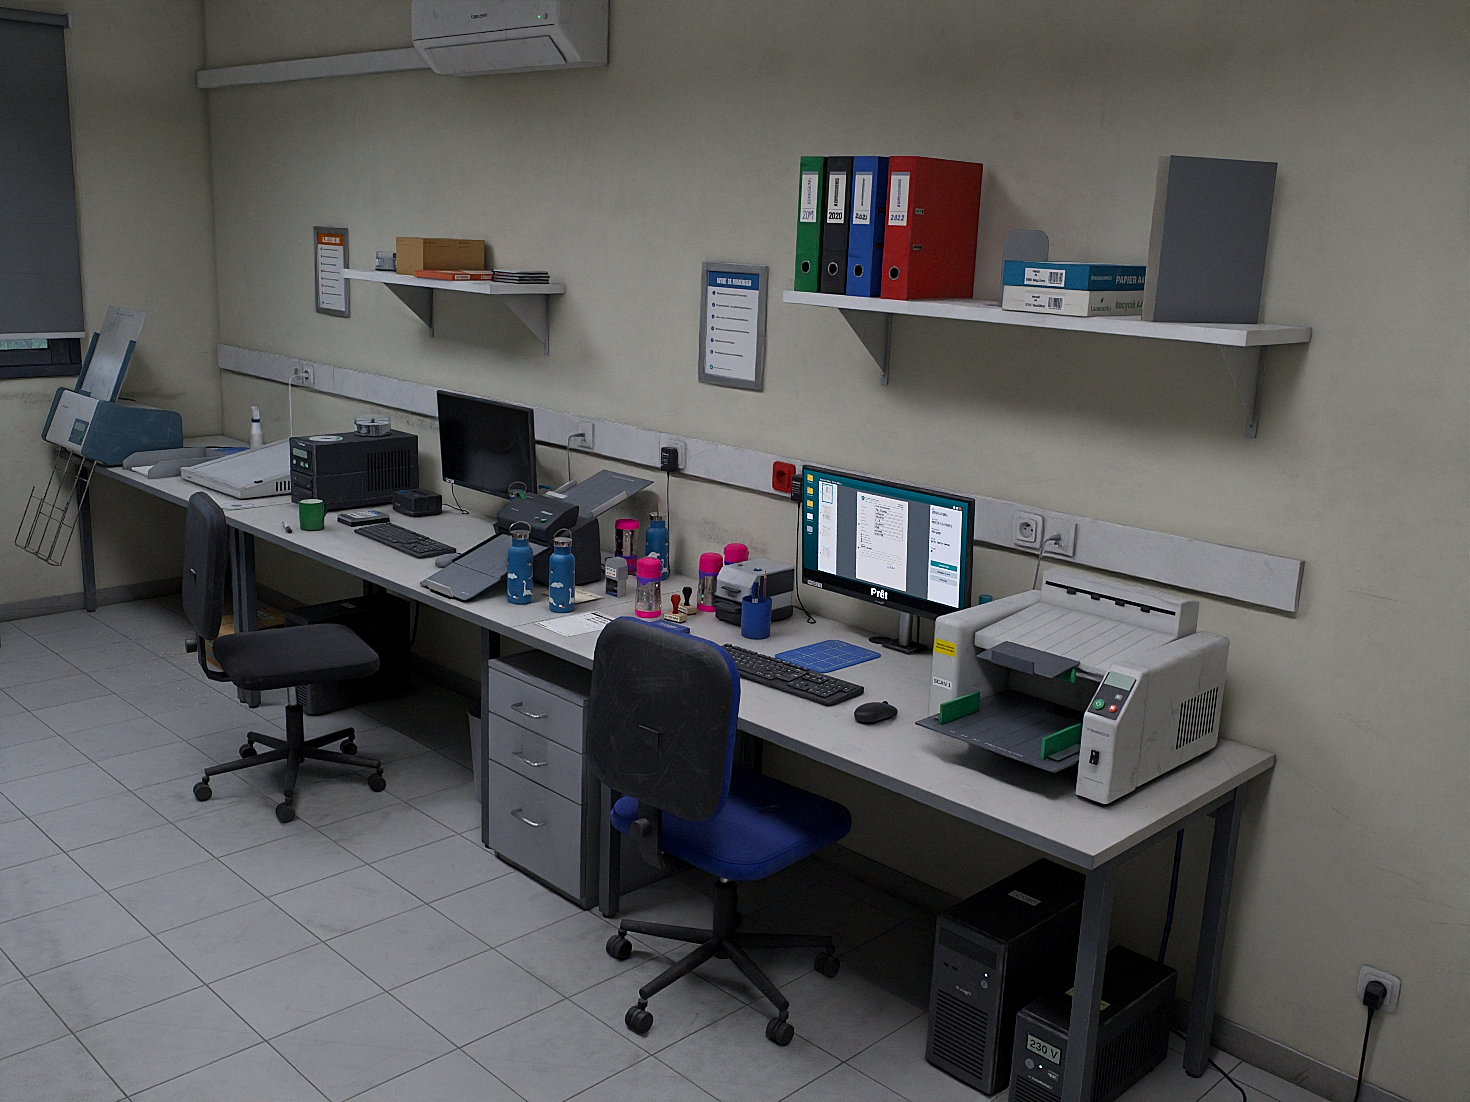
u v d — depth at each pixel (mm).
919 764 2797
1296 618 2876
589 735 3086
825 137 3602
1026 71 3153
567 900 3693
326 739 4458
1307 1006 2976
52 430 5698
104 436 5460
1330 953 2922
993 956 2849
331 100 5327
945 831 3633
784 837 3076
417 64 4794
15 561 5869
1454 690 2671
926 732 2978
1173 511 3042
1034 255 3053
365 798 4277
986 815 2573
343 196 5360
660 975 3154
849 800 3866
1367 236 2671
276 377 5915
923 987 3342
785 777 4038
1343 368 2738
